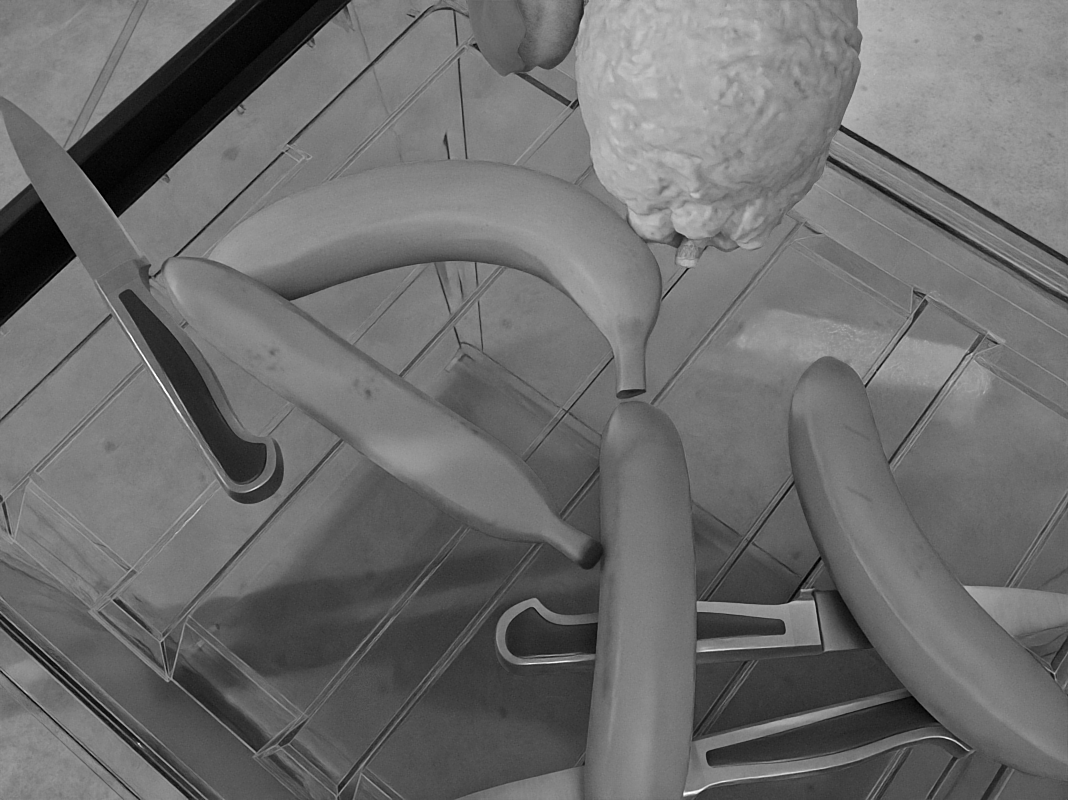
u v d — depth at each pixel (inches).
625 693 13.93
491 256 17.65
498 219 17.21
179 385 16.88
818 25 15.51
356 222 17.18
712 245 18.14
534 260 17.42
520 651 15.39
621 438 15.79
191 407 16.78
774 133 15.70
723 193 16.43
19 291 18.61
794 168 16.40
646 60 15.49
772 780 15.12
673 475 15.42
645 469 15.36
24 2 40.11
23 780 29.96
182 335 17.18
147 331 17.20
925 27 39.04
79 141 18.94
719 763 14.77
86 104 38.37
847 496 15.33
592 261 16.98
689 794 14.68
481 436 15.88
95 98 38.46
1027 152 37.02
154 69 38.89
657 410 16.52
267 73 20.23
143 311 17.34
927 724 14.95
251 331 16.15
